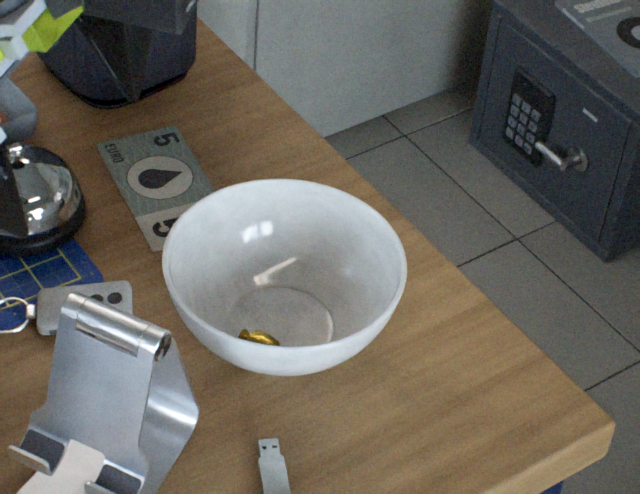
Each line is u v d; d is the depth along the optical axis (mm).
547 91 2375
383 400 936
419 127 2646
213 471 887
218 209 968
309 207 983
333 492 882
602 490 2096
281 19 2360
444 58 2667
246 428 912
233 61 1175
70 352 820
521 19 2381
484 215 2491
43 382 927
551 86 2375
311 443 908
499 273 2395
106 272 999
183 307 887
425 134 2632
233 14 2349
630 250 2455
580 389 955
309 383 942
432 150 2602
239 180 1075
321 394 936
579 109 2338
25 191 982
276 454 891
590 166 2367
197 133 1109
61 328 817
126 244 1020
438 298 1004
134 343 801
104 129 1105
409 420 926
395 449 909
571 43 2343
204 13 2430
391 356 963
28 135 1085
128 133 1103
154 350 797
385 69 2589
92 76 1094
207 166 1083
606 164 2332
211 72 1163
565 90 2350
